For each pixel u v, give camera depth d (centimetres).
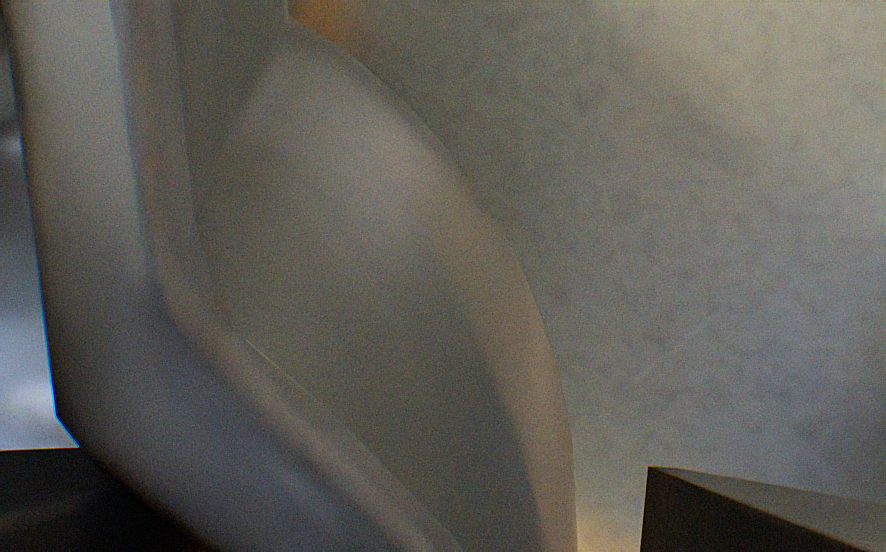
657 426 19.5
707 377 19.3
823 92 18.2
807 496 10.7
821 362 19.1
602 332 19.3
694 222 18.8
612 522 20.0
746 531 9.9
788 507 10.0
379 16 18.4
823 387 19.2
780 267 18.8
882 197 18.5
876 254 18.7
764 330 19.1
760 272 18.9
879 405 19.2
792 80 18.2
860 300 18.8
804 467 19.5
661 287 19.0
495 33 18.3
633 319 19.2
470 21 18.3
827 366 19.1
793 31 18.0
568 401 19.6
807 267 18.8
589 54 18.3
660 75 18.3
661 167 18.6
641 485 19.8
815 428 19.4
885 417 19.2
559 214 18.9
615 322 19.2
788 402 19.3
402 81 18.6
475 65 18.5
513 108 18.6
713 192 18.6
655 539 11.8
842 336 19.0
